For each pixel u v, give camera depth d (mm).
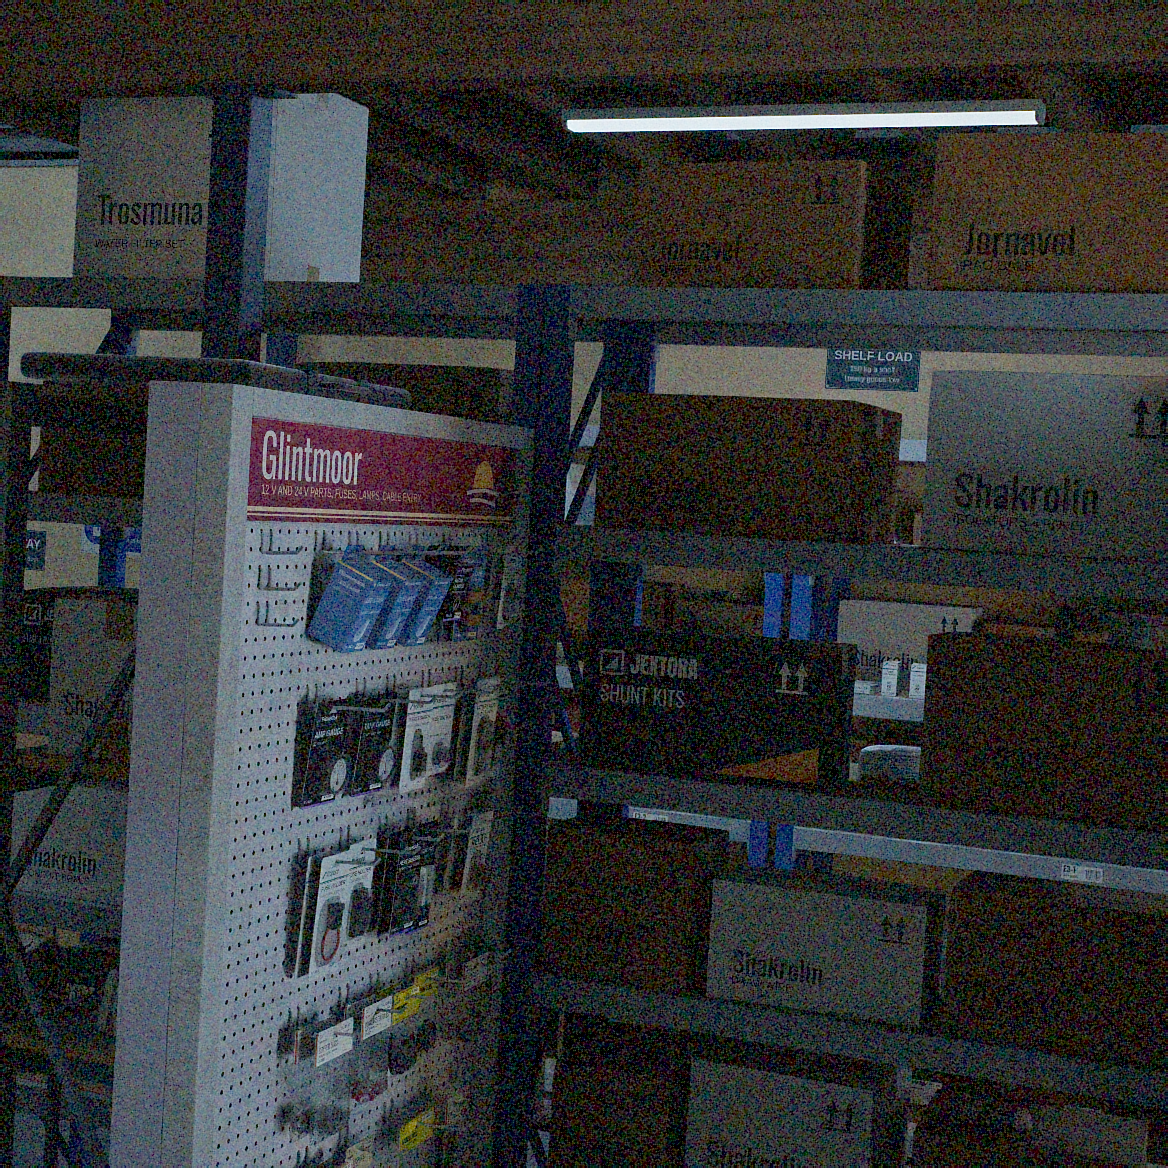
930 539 3459
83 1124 2821
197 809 2559
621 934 3643
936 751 3434
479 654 3377
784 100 5377
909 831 3415
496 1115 3726
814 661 3506
